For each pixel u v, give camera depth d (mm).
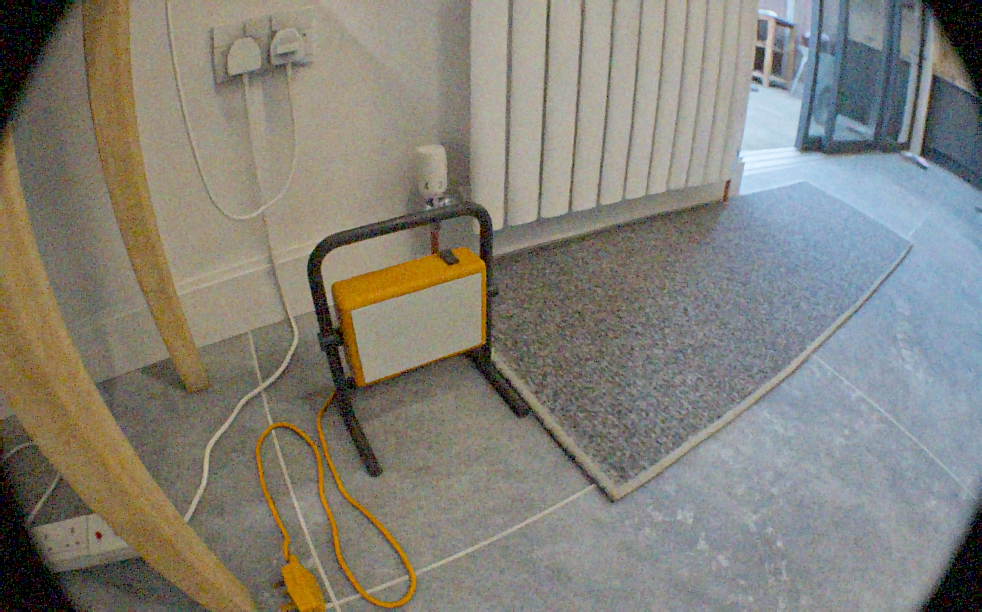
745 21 846
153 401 580
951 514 379
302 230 717
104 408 211
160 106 489
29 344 136
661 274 890
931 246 1153
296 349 700
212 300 668
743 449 549
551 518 483
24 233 138
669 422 585
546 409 607
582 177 842
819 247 1033
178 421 557
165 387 608
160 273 495
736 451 548
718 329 751
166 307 521
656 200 1107
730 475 517
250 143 582
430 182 719
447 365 684
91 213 491
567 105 741
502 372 663
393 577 417
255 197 645
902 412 566
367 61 629
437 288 517
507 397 620
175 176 554
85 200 476
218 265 662
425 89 702
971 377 608
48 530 321
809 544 416
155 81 465
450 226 847
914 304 838
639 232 1026
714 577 406
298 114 617
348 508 483
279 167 644
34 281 147
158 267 490
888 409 577
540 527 474
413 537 459
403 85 680
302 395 622
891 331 750
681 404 611
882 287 896
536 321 763
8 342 127
